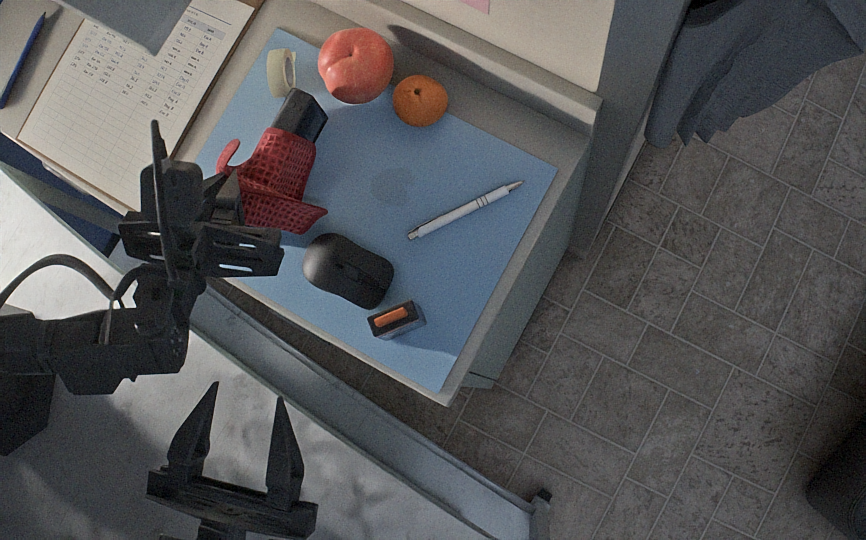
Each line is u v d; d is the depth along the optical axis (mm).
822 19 767
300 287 906
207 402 680
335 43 893
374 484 965
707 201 1808
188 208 635
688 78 795
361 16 947
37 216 1035
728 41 766
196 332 1016
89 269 655
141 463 963
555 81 870
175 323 648
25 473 953
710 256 1781
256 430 978
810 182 1821
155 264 665
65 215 1694
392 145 944
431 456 1469
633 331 1743
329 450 974
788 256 1782
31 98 958
